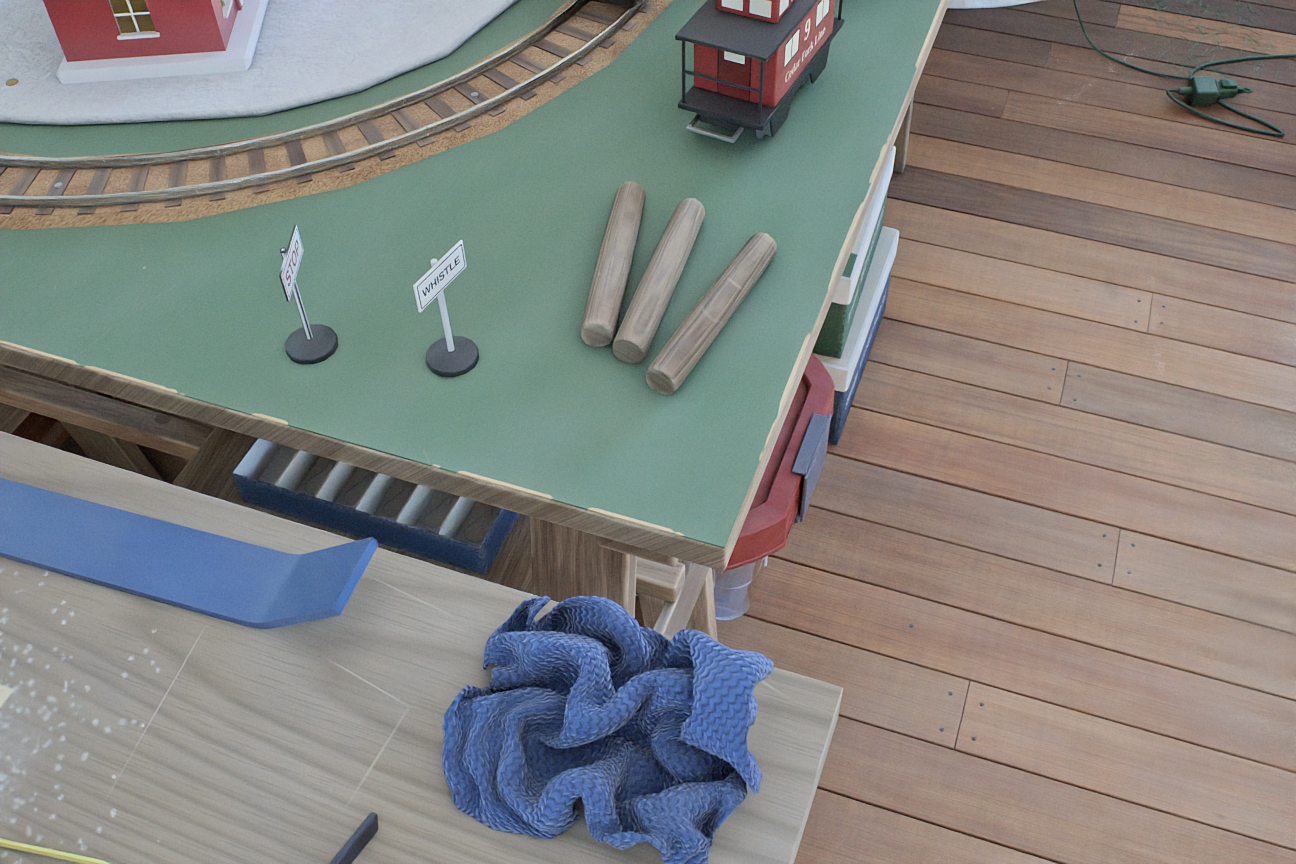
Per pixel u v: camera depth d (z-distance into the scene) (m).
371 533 0.942
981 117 1.932
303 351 0.613
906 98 0.758
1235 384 1.549
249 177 0.694
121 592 0.501
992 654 1.301
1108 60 2.035
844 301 1.339
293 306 0.641
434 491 0.976
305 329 0.611
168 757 0.452
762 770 0.446
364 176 0.709
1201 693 1.265
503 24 0.818
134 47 0.772
